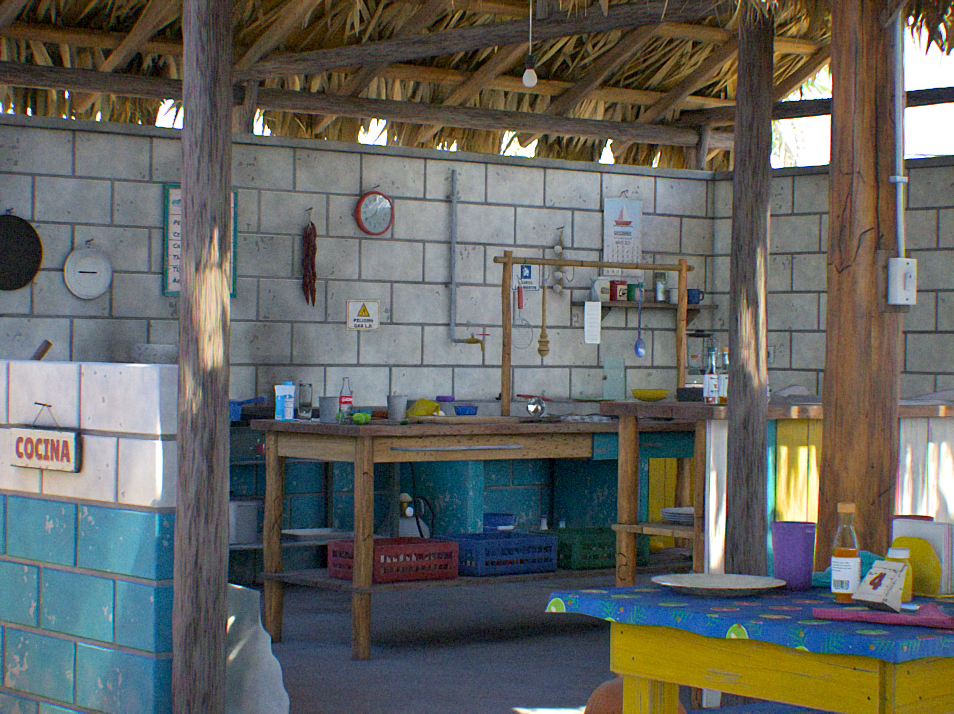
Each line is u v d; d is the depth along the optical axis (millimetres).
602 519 11907
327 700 7502
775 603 3765
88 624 6086
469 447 8639
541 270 12163
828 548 5219
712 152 13554
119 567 5962
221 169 5736
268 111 11891
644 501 11847
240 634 6103
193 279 5730
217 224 5728
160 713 5841
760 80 6963
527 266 12091
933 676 3459
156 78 10889
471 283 11870
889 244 5191
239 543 10394
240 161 10959
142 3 10608
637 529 7524
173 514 5856
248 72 11121
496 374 11978
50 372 6252
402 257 11578
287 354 11145
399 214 11564
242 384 10985
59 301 10361
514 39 9602
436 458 8680
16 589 6390
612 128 12702
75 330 10412
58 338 10361
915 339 11829
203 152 5724
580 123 12557
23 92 10810
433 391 11715
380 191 11485
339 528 11357
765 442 7009
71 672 6154
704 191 12916
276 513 8896
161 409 5829
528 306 12109
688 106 13085
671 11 8859
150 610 5843
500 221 11980
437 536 9059
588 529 9600
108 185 10510
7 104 11043
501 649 8814
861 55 5202
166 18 10486
